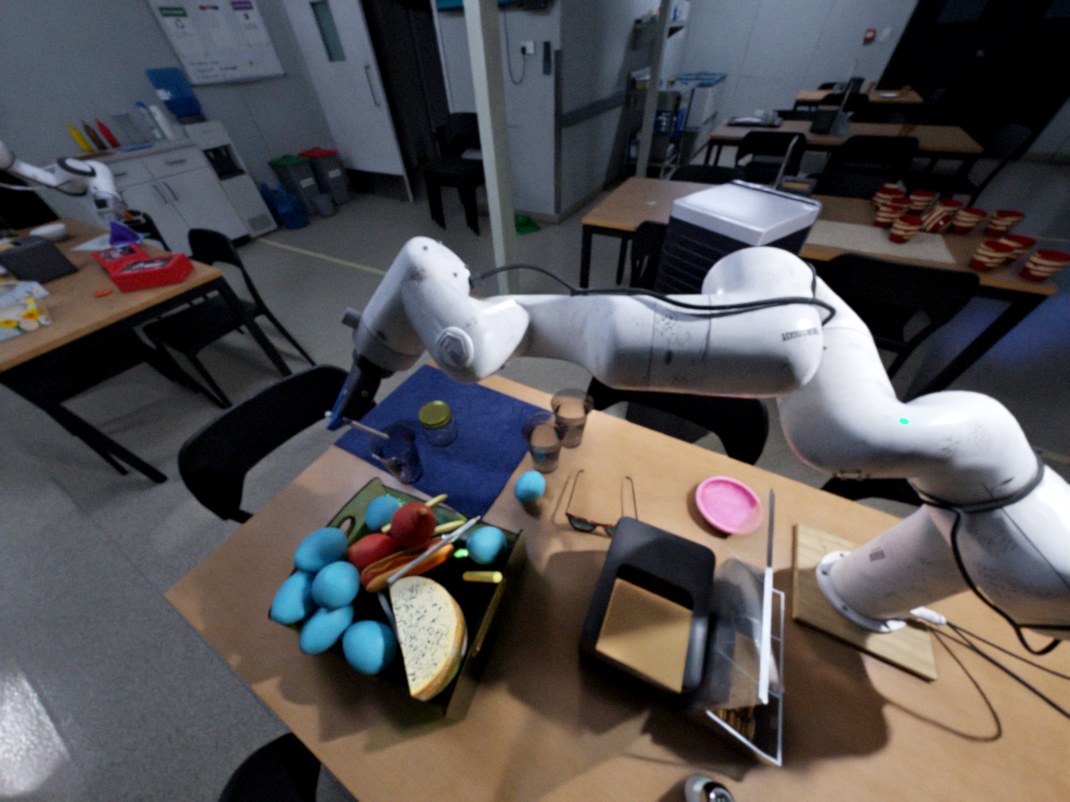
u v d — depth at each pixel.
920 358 2.085
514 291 2.543
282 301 2.887
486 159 1.930
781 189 1.623
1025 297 1.276
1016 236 1.327
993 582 0.309
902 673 0.533
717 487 0.748
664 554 0.523
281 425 1.010
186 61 3.255
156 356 1.720
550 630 0.593
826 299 0.329
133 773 1.025
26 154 2.721
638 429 0.877
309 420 1.063
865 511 0.708
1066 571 0.274
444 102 5.679
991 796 0.446
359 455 0.855
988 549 0.309
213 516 1.583
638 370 0.294
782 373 0.261
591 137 3.714
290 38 3.841
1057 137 4.313
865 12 4.407
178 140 3.117
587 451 0.839
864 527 0.687
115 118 3.026
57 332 1.313
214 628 0.617
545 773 0.479
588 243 1.937
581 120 3.383
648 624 0.463
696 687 0.421
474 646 0.470
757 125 3.199
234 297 1.714
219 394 1.871
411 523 0.544
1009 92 4.315
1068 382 1.904
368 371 0.404
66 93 2.782
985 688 0.517
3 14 2.463
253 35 3.580
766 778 0.466
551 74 2.906
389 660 0.480
